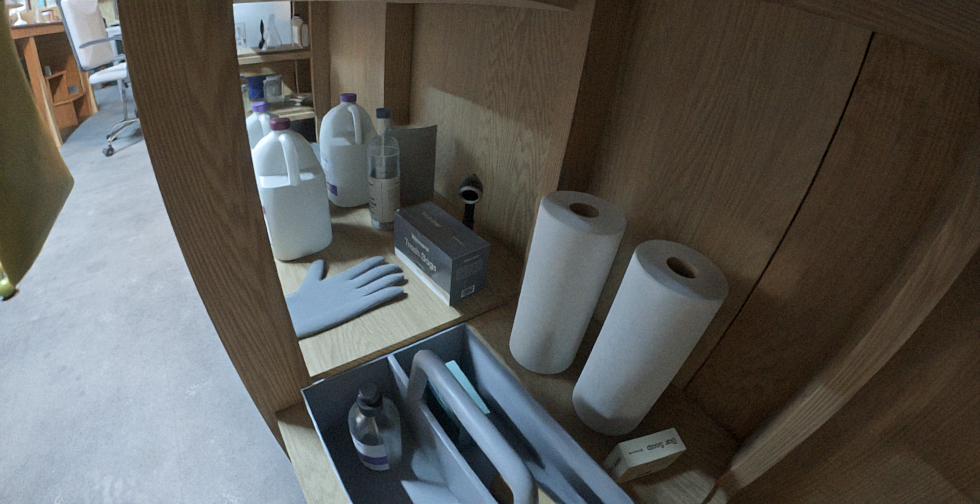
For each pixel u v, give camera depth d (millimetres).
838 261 346
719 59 402
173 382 657
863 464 337
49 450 441
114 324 737
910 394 285
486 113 825
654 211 554
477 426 280
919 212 258
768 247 419
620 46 504
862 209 311
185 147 254
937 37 182
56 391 543
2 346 569
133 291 844
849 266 336
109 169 1470
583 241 443
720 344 509
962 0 151
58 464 430
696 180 482
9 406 467
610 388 459
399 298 705
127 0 171
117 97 2924
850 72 282
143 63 201
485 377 516
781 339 426
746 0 346
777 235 405
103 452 486
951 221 191
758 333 454
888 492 304
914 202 261
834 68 295
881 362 261
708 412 548
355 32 1337
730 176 439
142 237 1051
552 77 641
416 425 444
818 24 292
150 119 224
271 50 1555
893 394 303
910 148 252
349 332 618
